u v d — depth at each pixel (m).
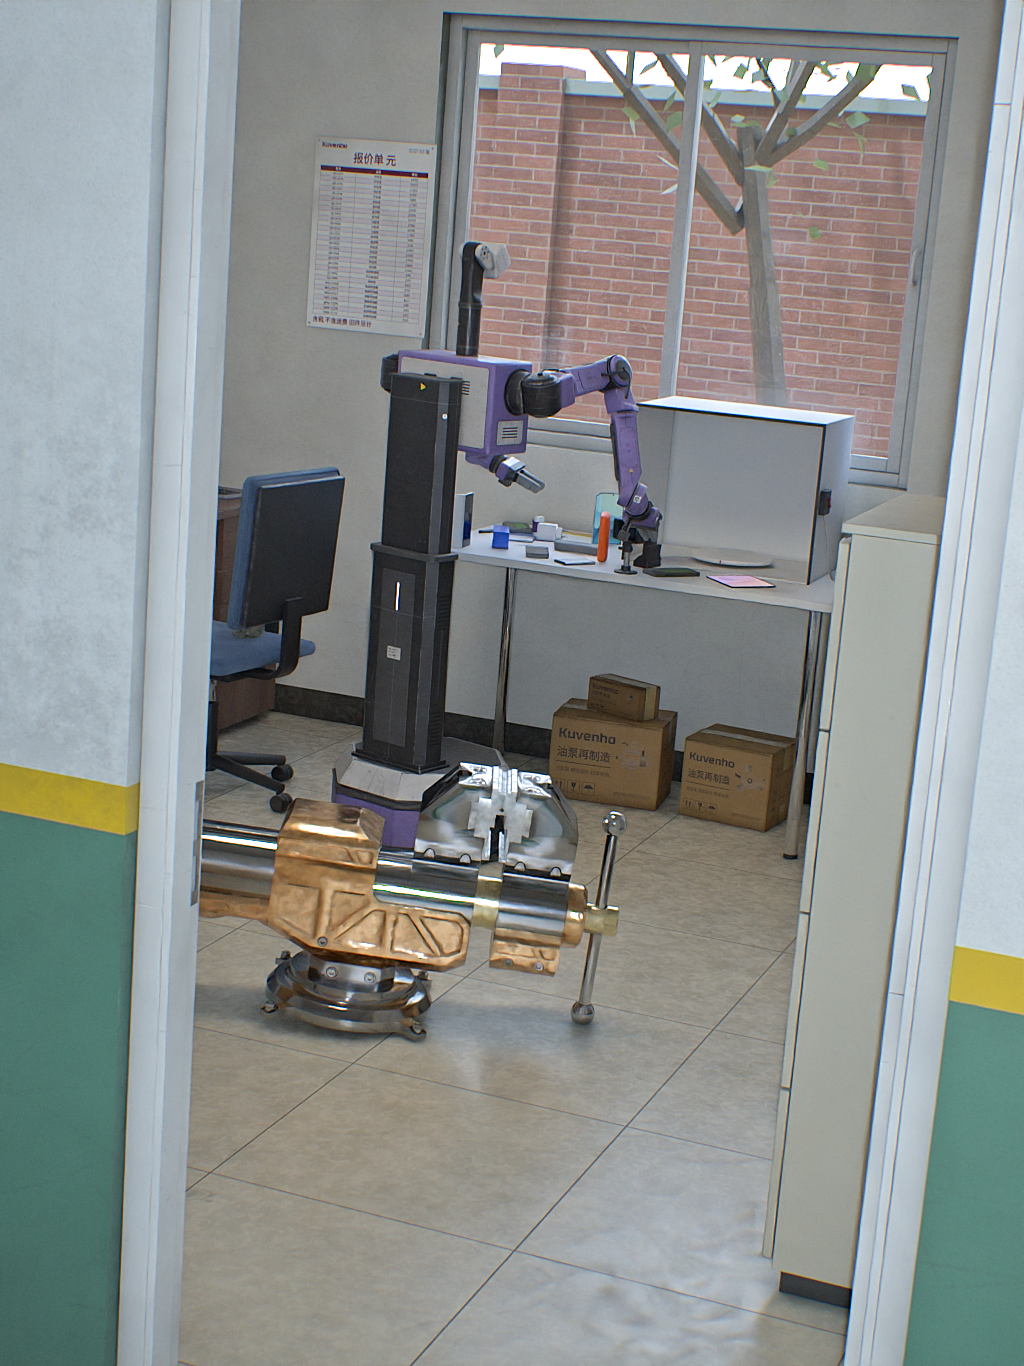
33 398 2.616
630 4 6.633
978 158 6.341
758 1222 4.025
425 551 5.831
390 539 5.901
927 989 2.369
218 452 2.668
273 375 7.289
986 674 2.286
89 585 2.633
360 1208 3.960
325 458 7.273
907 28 6.350
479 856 4.766
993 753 2.269
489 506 7.088
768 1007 5.106
